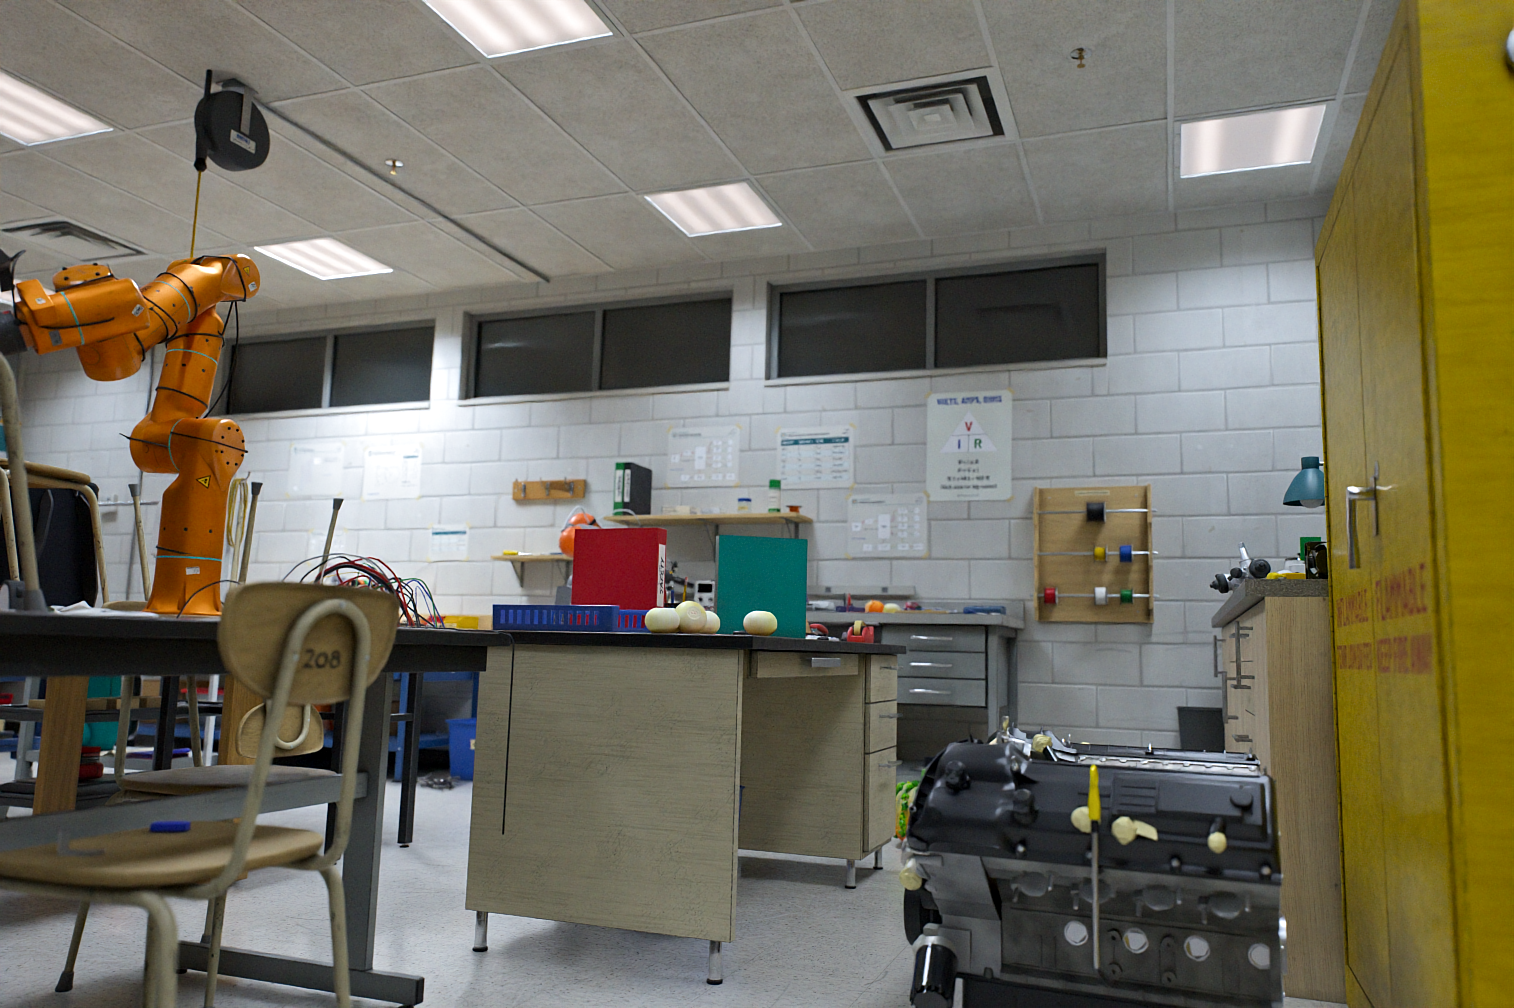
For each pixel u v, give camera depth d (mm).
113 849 1505
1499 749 1310
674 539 6047
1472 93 1414
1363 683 1962
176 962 1333
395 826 4281
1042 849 1808
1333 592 2297
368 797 2227
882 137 4754
